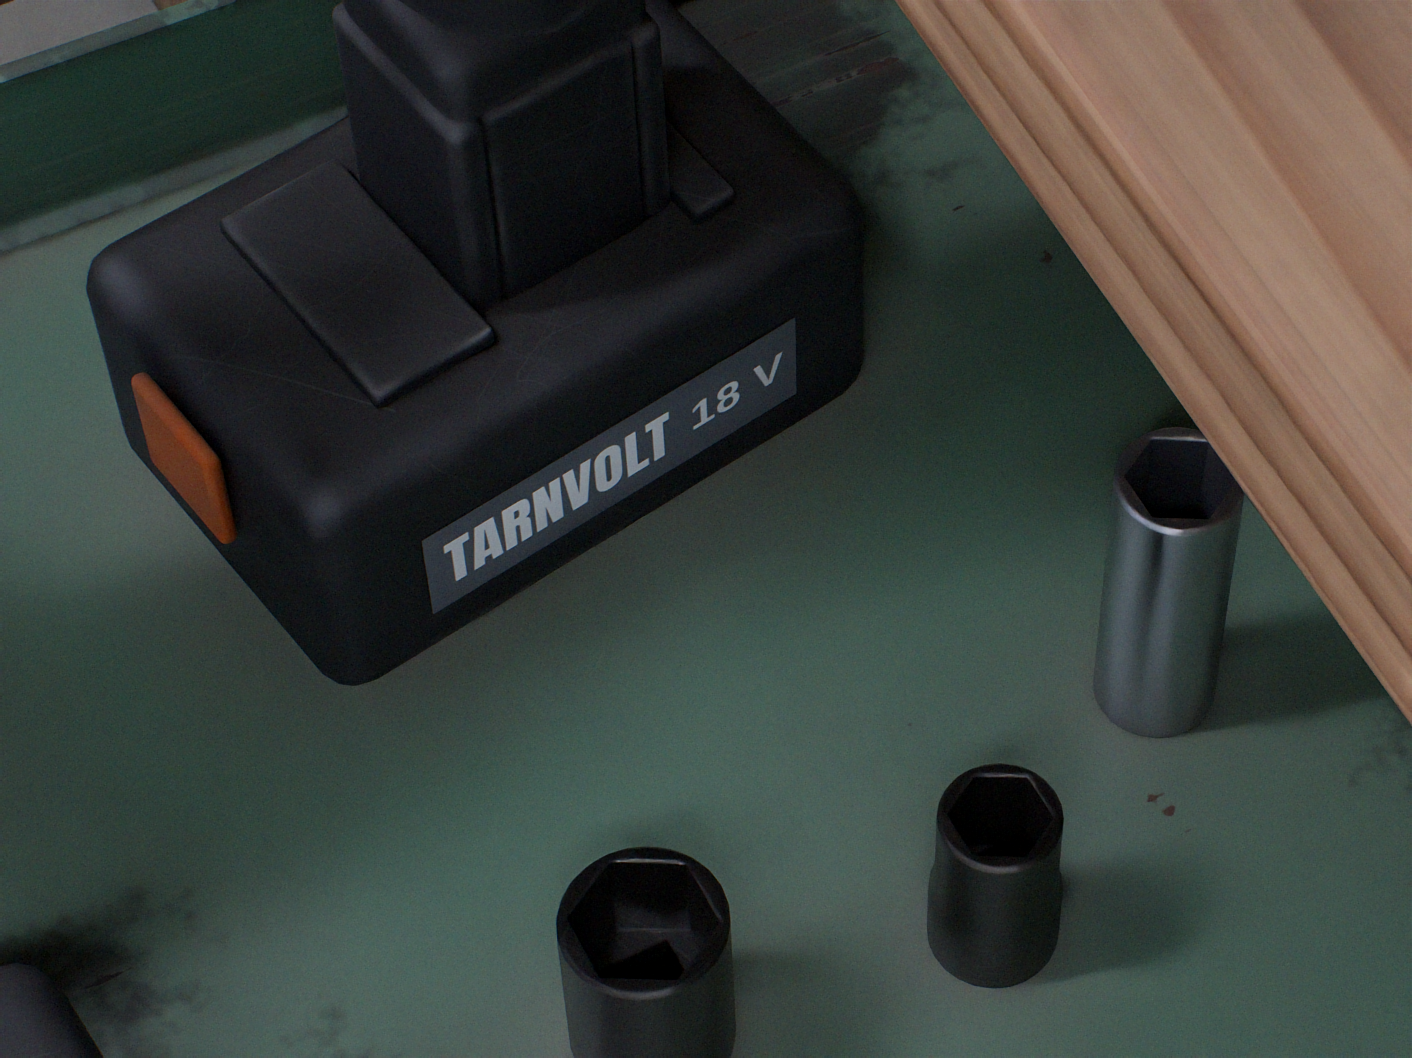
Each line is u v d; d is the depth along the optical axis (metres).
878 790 0.659
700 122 0.669
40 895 0.640
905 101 0.749
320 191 0.651
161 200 0.725
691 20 0.758
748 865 0.650
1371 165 0.270
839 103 0.748
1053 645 0.678
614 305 0.645
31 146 0.706
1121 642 0.648
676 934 0.623
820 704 0.669
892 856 0.652
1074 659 0.677
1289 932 0.647
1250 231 0.266
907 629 0.679
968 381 0.711
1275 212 0.267
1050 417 0.707
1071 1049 0.633
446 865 0.647
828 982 0.638
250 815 0.651
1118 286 0.280
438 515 0.638
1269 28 0.277
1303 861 0.655
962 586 0.684
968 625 0.680
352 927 0.639
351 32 0.617
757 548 0.687
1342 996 0.641
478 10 0.594
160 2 1.912
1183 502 0.641
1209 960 0.644
